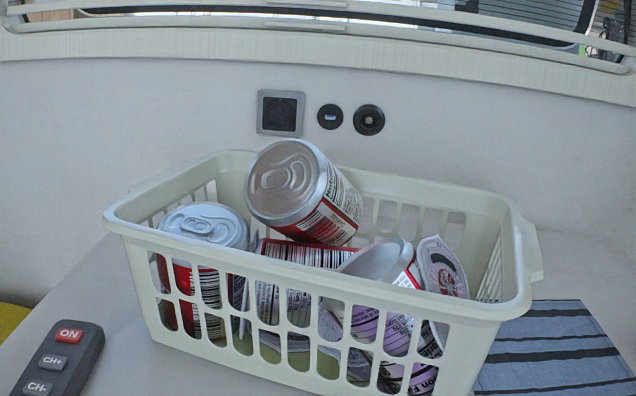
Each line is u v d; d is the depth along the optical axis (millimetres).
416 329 258
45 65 614
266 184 340
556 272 492
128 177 671
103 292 401
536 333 385
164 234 281
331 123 617
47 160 670
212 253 269
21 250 737
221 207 346
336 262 345
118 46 581
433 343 276
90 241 717
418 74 577
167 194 368
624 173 617
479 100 598
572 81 558
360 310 269
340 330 330
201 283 307
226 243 313
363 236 428
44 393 255
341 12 791
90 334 321
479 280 397
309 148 337
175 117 633
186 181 393
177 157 654
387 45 562
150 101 627
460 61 563
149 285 317
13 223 718
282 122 625
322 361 342
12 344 315
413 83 597
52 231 716
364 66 575
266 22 569
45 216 707
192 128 638
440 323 270
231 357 323
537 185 634
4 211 711
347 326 273
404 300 239
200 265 299
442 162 632
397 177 408
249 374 327
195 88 617
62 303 377
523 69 559
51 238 721
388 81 598
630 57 580
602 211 641
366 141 629
